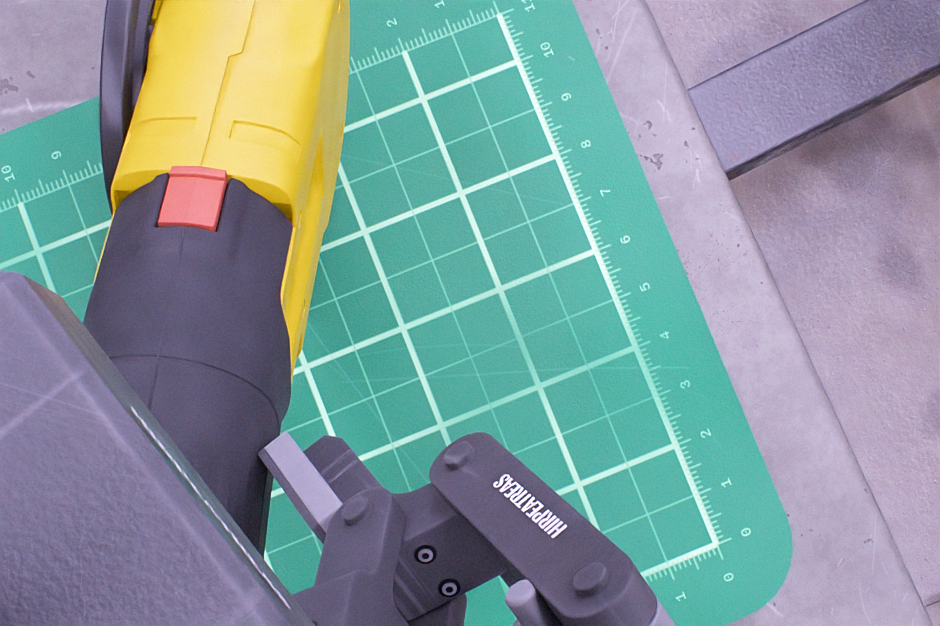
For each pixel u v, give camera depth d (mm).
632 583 251
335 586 277
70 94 466
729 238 460
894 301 1307
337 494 317
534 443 451
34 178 460
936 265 1310
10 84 466
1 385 148
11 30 468
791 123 1186
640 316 455
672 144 464
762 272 459
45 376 148
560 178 460
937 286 1308
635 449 451
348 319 456
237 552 153
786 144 1187
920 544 1285
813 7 1335
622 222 459
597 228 458
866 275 1309
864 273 1310
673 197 462
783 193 1317
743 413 452
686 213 461
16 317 148
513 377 454
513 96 463
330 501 309
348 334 455
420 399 453
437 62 464
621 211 459
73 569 148
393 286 457
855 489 452
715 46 1331
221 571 149
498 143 461
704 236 461
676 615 446
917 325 1305
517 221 459
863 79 1189
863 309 1306
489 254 458
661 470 451
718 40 1332
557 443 451
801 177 1319
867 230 1314
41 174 460
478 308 456
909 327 1304
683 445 451
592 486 450
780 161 1320
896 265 1310
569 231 458
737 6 1335
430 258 457
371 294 456
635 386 453
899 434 1295
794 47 1192
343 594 275
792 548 448
